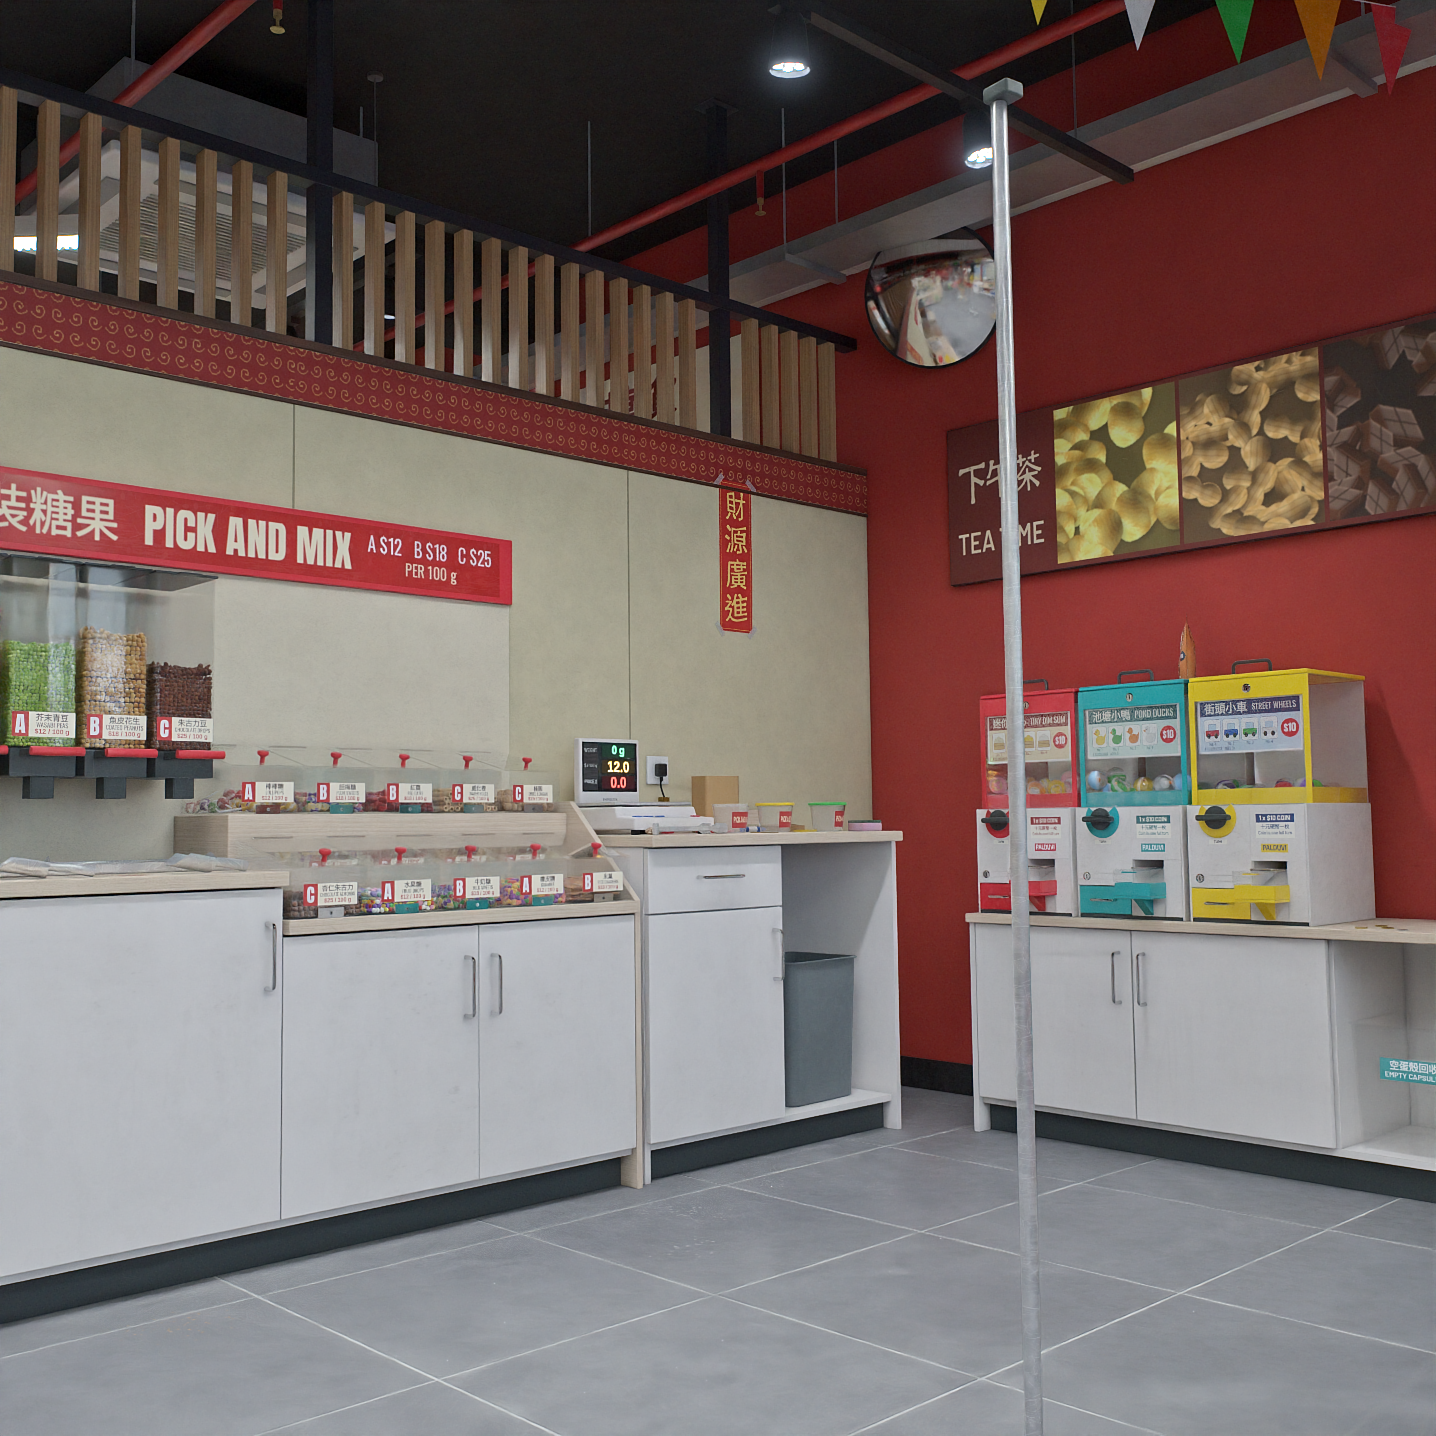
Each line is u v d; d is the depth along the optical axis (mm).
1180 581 4433
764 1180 3774
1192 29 4477
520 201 5751
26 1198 2727
